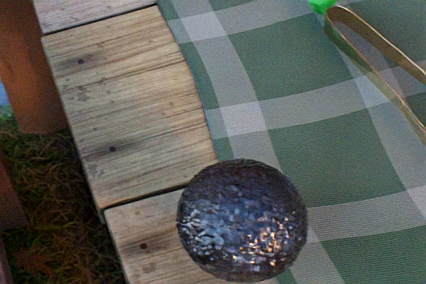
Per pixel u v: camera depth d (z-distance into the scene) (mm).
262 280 504
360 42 648
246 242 488
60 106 1424
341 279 550
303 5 675
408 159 589
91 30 697
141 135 634
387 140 599
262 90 638
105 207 611
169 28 685
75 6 714
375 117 611
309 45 654
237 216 490
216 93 642
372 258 555
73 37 696
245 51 659
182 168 614
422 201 571
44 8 718
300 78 639
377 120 609
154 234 590
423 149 592
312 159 600
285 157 604
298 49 653
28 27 1266
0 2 1199
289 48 655
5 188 1333
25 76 1332
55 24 707
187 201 509
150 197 607
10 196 1355
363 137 604
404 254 553
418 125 583
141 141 632
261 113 627
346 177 589
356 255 558
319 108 622
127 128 640
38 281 1381
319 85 633
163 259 579
